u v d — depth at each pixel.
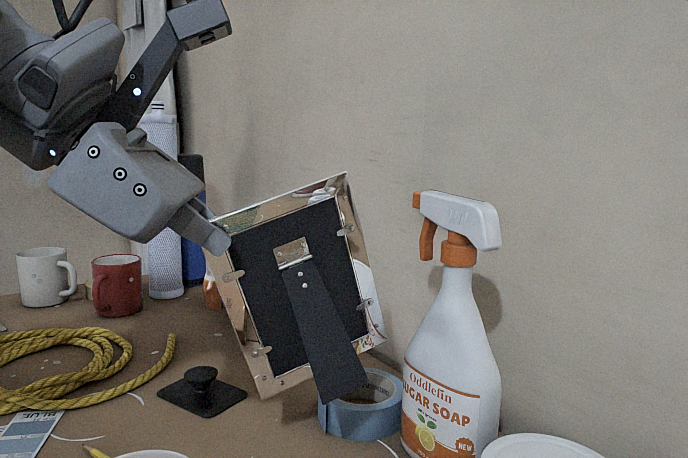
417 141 0.672
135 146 0.408
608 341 0.491
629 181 0.461
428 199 0.488
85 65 0.337
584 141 0.491
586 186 0.493
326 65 0.821
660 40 0.430
